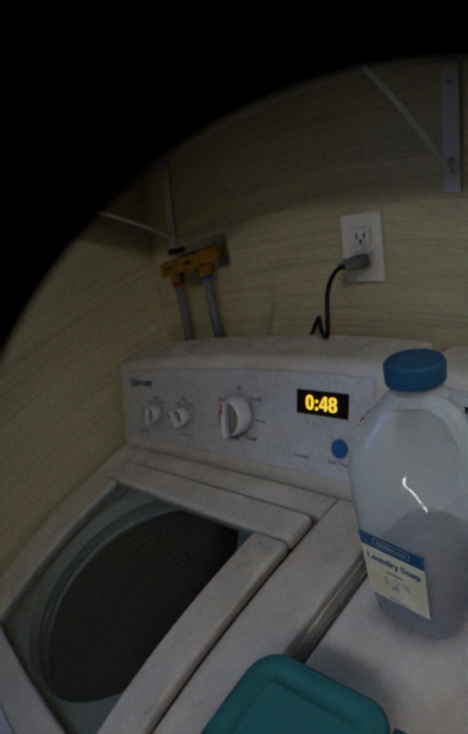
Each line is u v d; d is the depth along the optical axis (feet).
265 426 1.973
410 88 1.078
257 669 1.071
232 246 1.950
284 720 0.988
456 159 1.324
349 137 1.333
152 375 2.139
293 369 1.781
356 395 1.726
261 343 1.941
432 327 1.996
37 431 1.863
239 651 1.476
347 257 1.833
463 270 1.733
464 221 1.555
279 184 1.594
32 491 1.964
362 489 1.169
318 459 1.941
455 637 1.517
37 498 2.022
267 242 1.886
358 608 1.597
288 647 1.499
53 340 1.701
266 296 2.157
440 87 1.054
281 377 1.815
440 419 1.065
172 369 2.055
